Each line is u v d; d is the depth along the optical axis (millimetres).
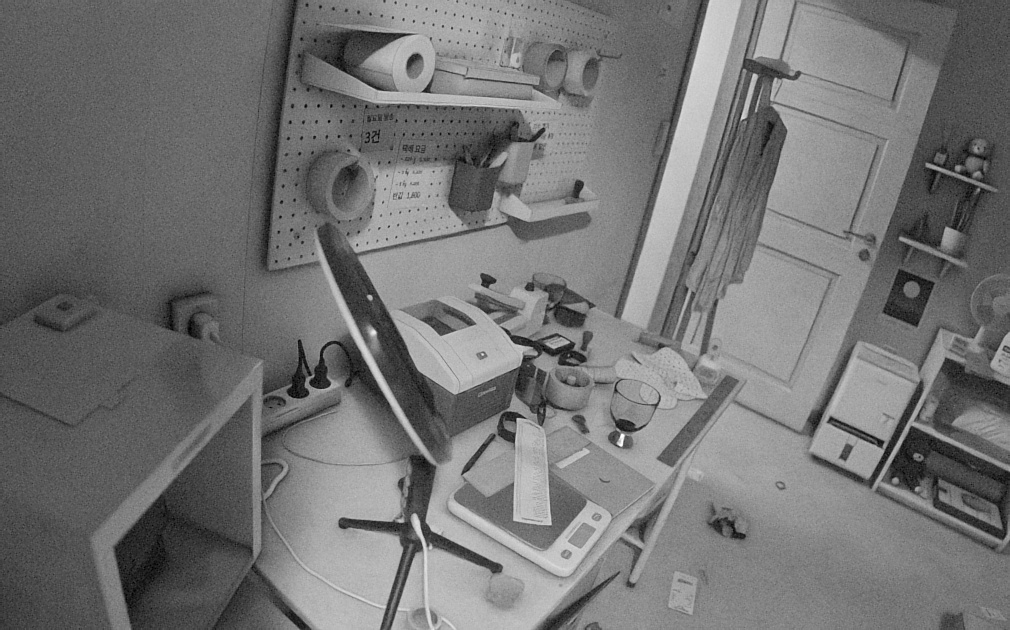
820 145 2572
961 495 2397
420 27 1023
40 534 404
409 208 1194
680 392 1421
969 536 2279
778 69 1703
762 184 1795
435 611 736
